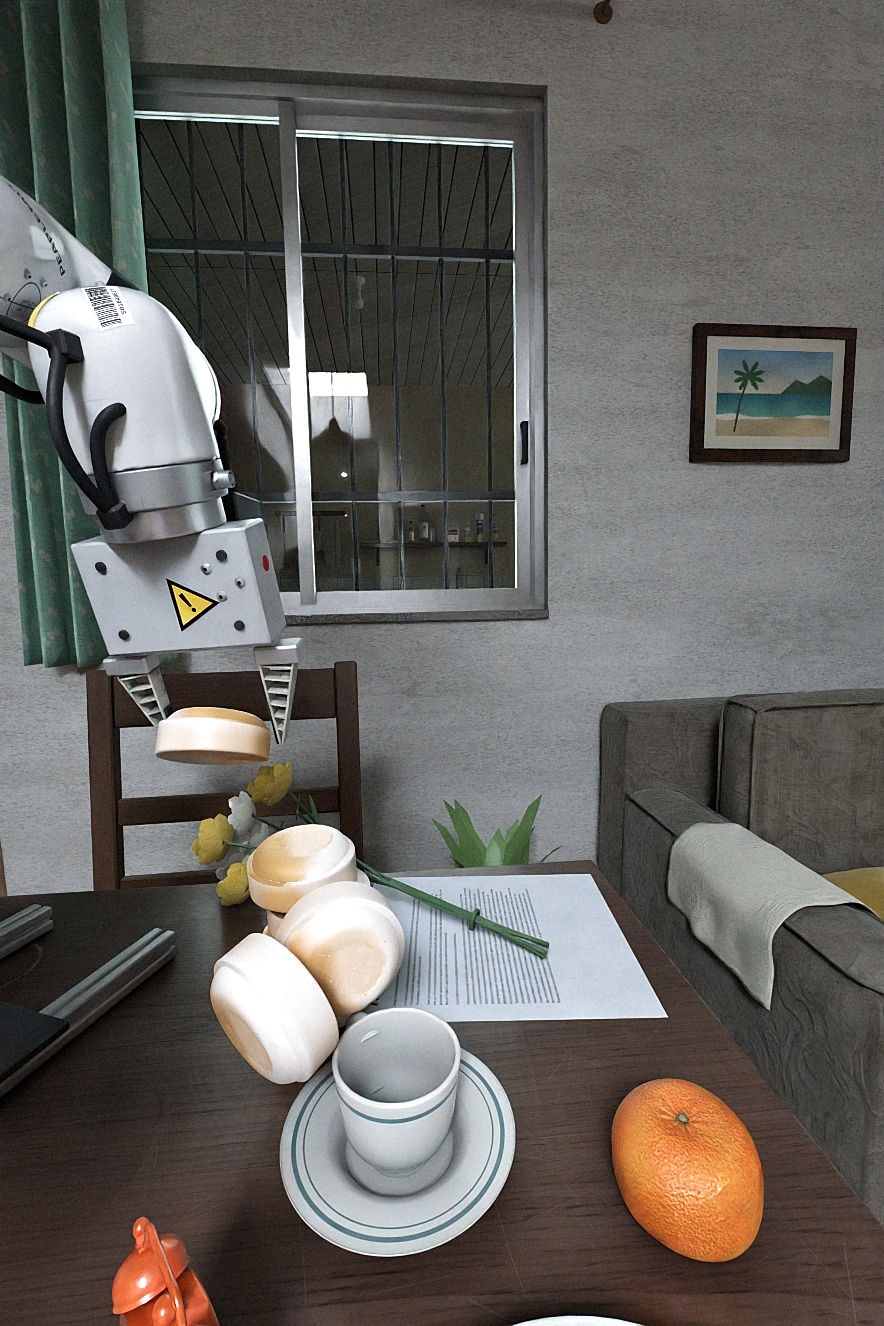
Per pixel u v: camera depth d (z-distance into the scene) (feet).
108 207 3.831
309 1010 0.844
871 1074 2.115
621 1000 1.265
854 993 2.171
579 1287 0.737
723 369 4.536
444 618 4.575
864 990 2.142
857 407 4.742
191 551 1.060
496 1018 1.219
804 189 4.499
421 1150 0.830
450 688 4.684
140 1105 1.022
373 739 4.672
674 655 4.835
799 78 4.399
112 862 2.801
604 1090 1.036
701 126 4.372
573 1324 0.648
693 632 4.828
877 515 4.867
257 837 1.879
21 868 4.521
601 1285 0.738
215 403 1.155
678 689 4.873
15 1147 0.944
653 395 4.571
